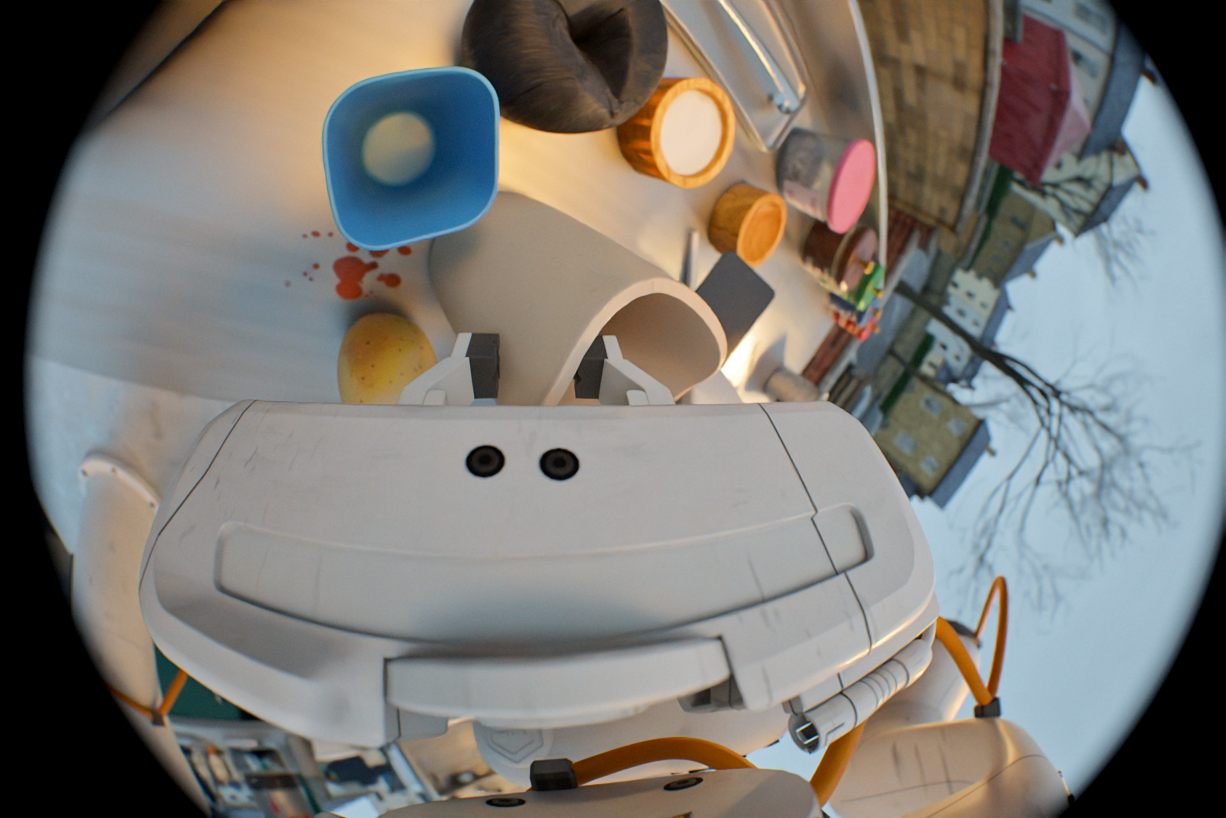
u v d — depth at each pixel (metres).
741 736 0.083
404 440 0.064
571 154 0.215
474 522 0.055
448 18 0.105
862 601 0.051
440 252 0.179
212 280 0.097
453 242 0.169
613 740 0.092
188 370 0.101
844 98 0.282
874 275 0.524
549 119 0.140
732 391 0.215
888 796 0.057
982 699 0.054
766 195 0.311
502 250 0.141
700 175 0.248
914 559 0.059
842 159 0.285
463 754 0.778
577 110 0.137
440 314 0.229
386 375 0.147
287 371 0.164
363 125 0.106
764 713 0.091
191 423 0.121
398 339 0.165
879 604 0.050
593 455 0.072
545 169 0.212
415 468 0.060
